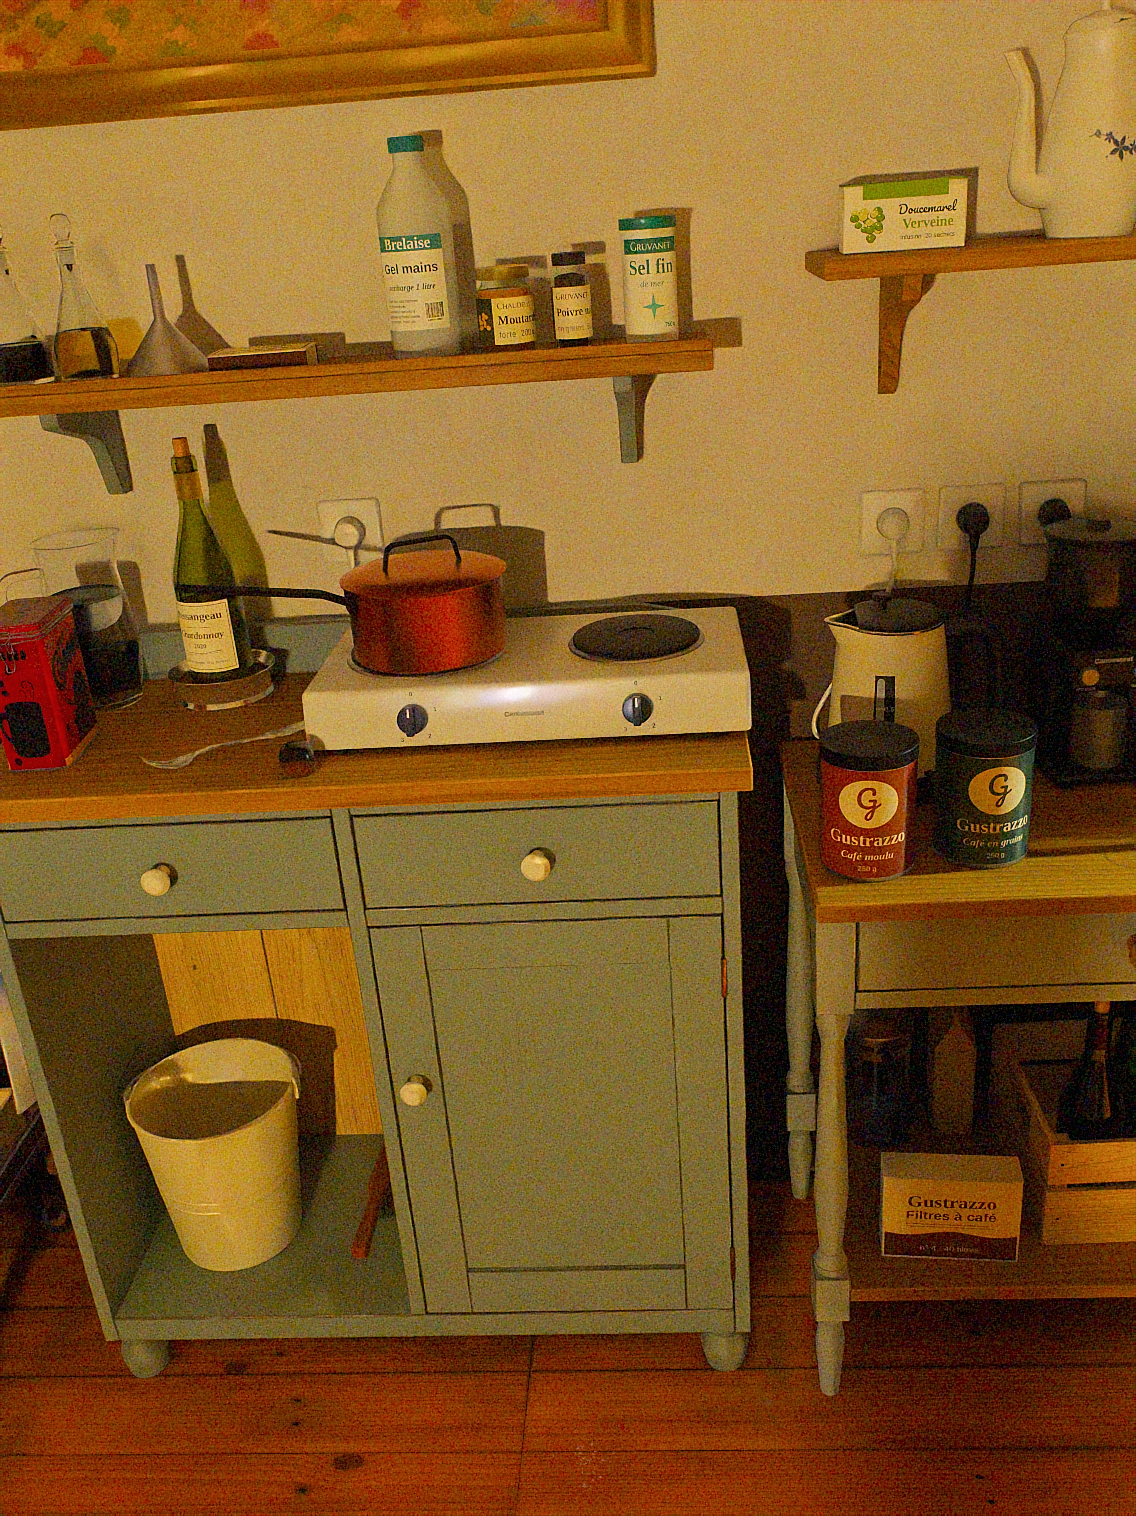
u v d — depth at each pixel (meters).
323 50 1.503
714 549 1.725
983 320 1.597
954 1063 1.844
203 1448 1.725
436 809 1.446
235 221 1.594
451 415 1.673
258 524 1.742
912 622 1.538
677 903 1.478
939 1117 1.884
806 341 1.617
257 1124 1.749
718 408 1.654
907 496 1.677
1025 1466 1.618
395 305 1.504
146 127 1.557
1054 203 1.423
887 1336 1.812
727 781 1.396
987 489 1.668
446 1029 1.569
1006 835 1.424
